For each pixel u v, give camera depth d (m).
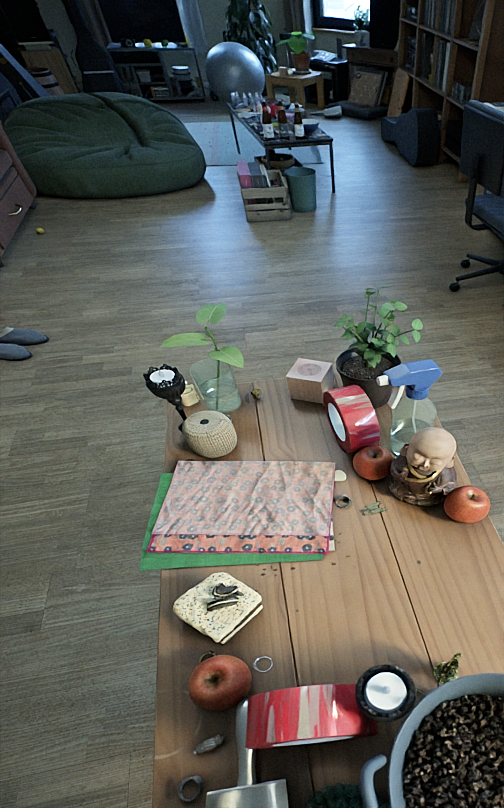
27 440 1.772
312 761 0.500
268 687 0.548
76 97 3.350
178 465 0.755
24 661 1.239
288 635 0.589
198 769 0.493
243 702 0.505
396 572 0.651
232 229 3.076
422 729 0.452
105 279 2.600
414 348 2.225
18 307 2.390
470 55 3.496
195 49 5.425
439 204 3.444
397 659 0.572
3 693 1.186
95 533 1.506
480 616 0.611
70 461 1.707
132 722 1.149
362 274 2.703
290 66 5.767
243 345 2.211
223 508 0.707
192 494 0.723
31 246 2.850
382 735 0.517
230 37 5.145
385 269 2.750
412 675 0.560
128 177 3.245
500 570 0.656
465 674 0.562
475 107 1.956
